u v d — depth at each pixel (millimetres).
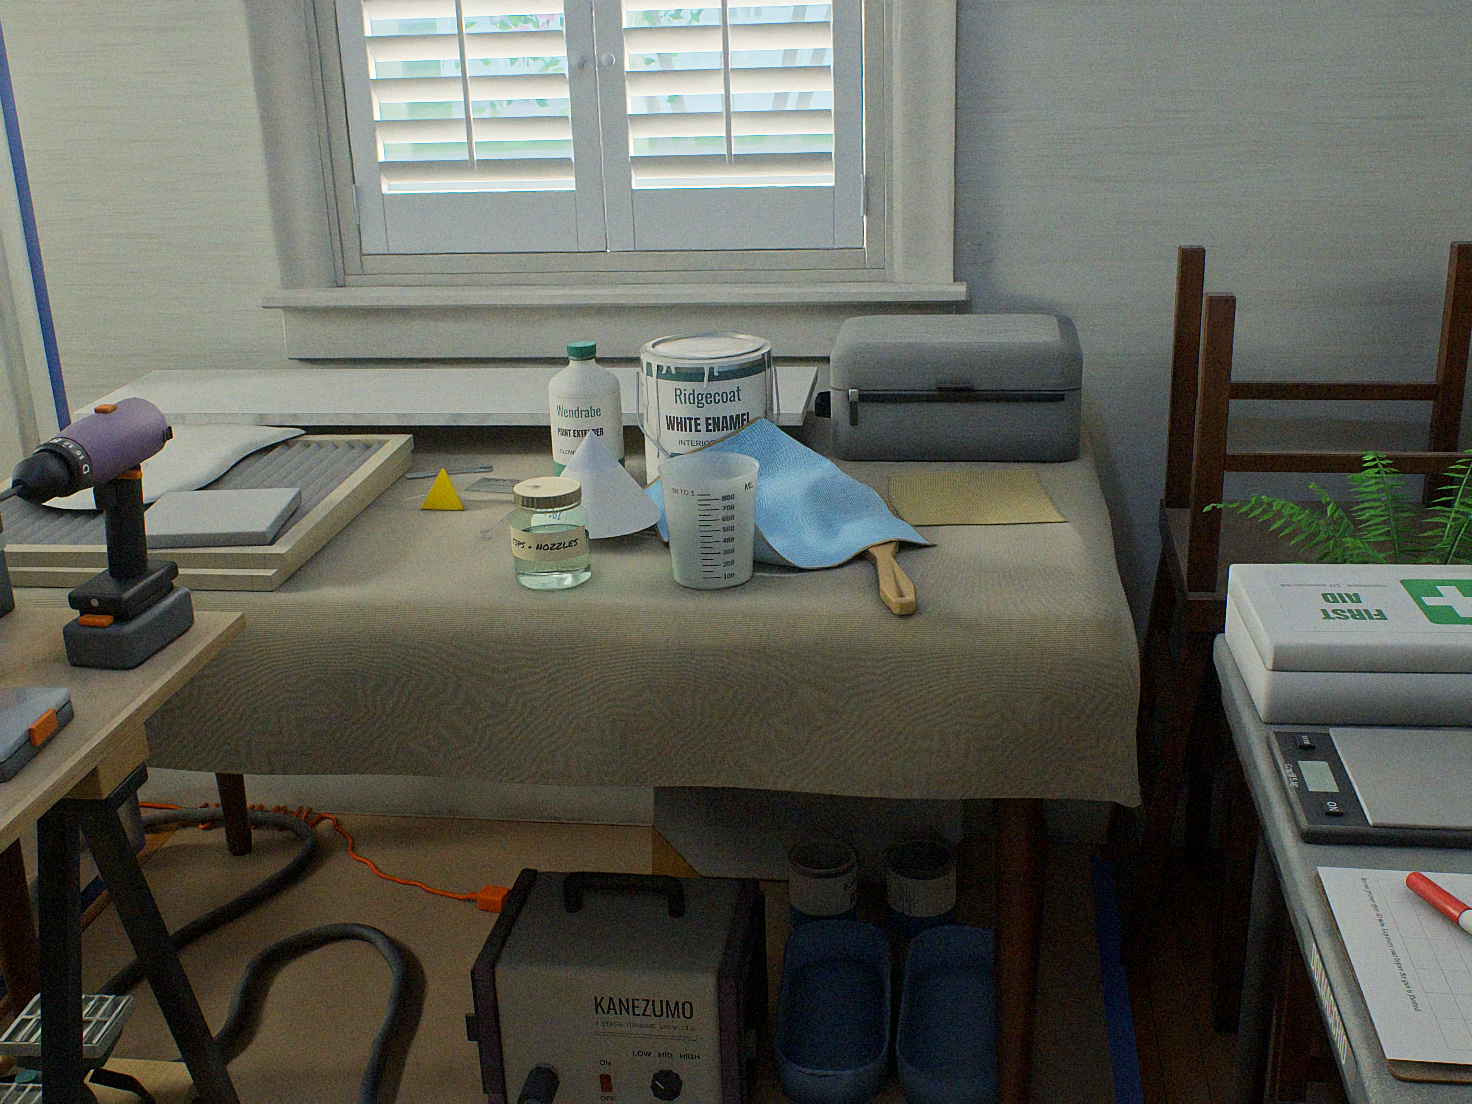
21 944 2160
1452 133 2330
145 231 2659
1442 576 1480
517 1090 2147
